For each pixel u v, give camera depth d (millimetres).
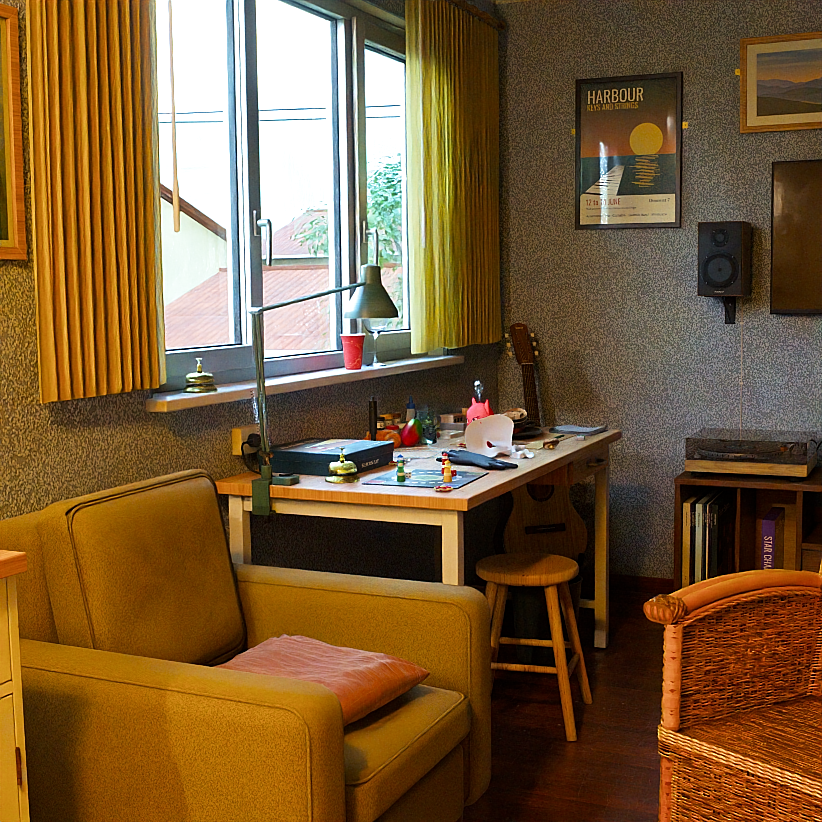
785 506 4441
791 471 4046
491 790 2895
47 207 2371
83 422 2577
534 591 3810
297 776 1827
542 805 2805
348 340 3688
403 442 3597
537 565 3343
